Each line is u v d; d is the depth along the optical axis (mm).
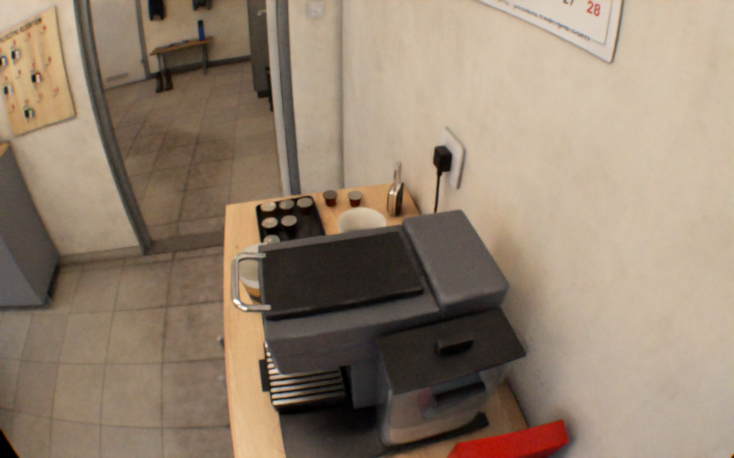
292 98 1775
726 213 205
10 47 1047
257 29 3273
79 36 1229
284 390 533
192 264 1979
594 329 383
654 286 292
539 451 381
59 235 1743
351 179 1827
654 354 286
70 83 1319
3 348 1279
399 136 1023
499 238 592
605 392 356
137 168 2718
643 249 306
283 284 432
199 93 3878
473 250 482
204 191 2495
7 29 997
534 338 512
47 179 1532
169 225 2215
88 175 1615
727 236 204
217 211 2336
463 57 612
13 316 1472
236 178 2618
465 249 484
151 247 2047
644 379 296
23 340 1372
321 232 873
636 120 295
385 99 1099
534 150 471
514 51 470
